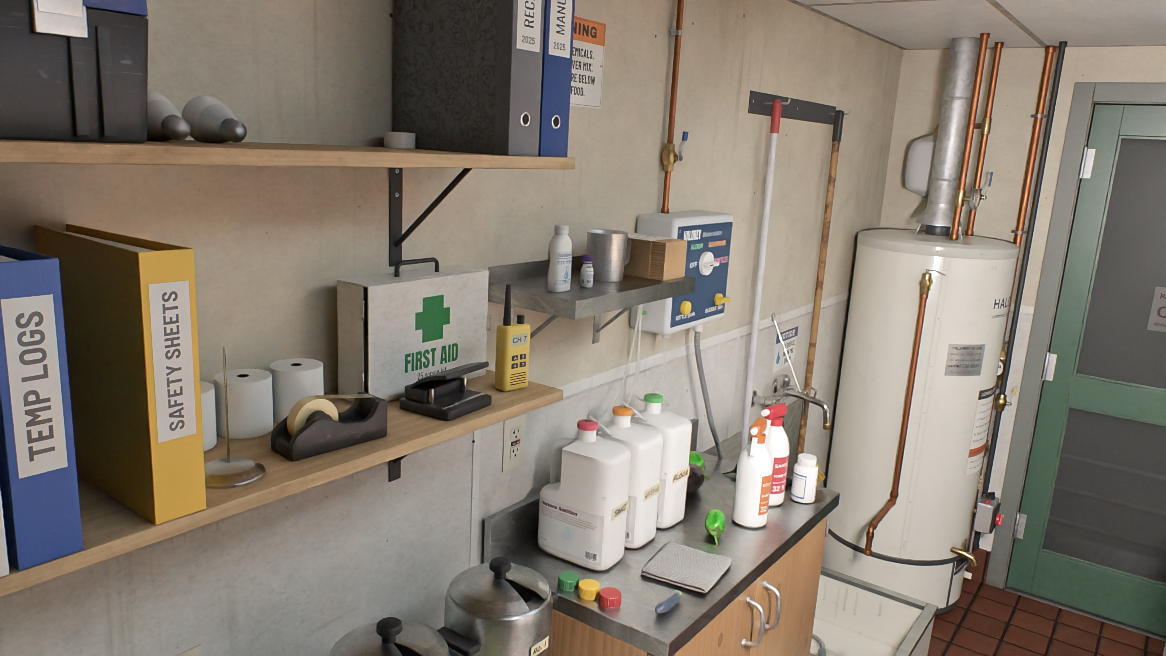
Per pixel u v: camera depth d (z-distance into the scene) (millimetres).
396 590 1601
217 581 1277
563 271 1608
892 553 3255
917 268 3034
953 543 3261
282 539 1363
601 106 1864
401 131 1380
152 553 1183
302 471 1057
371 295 1276
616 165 1952
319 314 1344
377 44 1344
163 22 1069
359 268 1393
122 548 867
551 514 1802
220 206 1175
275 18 1193
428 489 1624
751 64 2420
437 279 1384
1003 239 3412
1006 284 3070
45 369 779
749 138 2494
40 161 743
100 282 894
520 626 1436
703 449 2614
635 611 1626
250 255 1226
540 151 1312
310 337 1338
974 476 3243
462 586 1488
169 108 952
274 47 1199
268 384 1168
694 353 2448
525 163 1276
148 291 844
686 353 2398
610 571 1772
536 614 1457
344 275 1371
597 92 1839
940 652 3117
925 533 3216
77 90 784
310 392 1224
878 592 3031
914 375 3061
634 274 1854
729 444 2766
